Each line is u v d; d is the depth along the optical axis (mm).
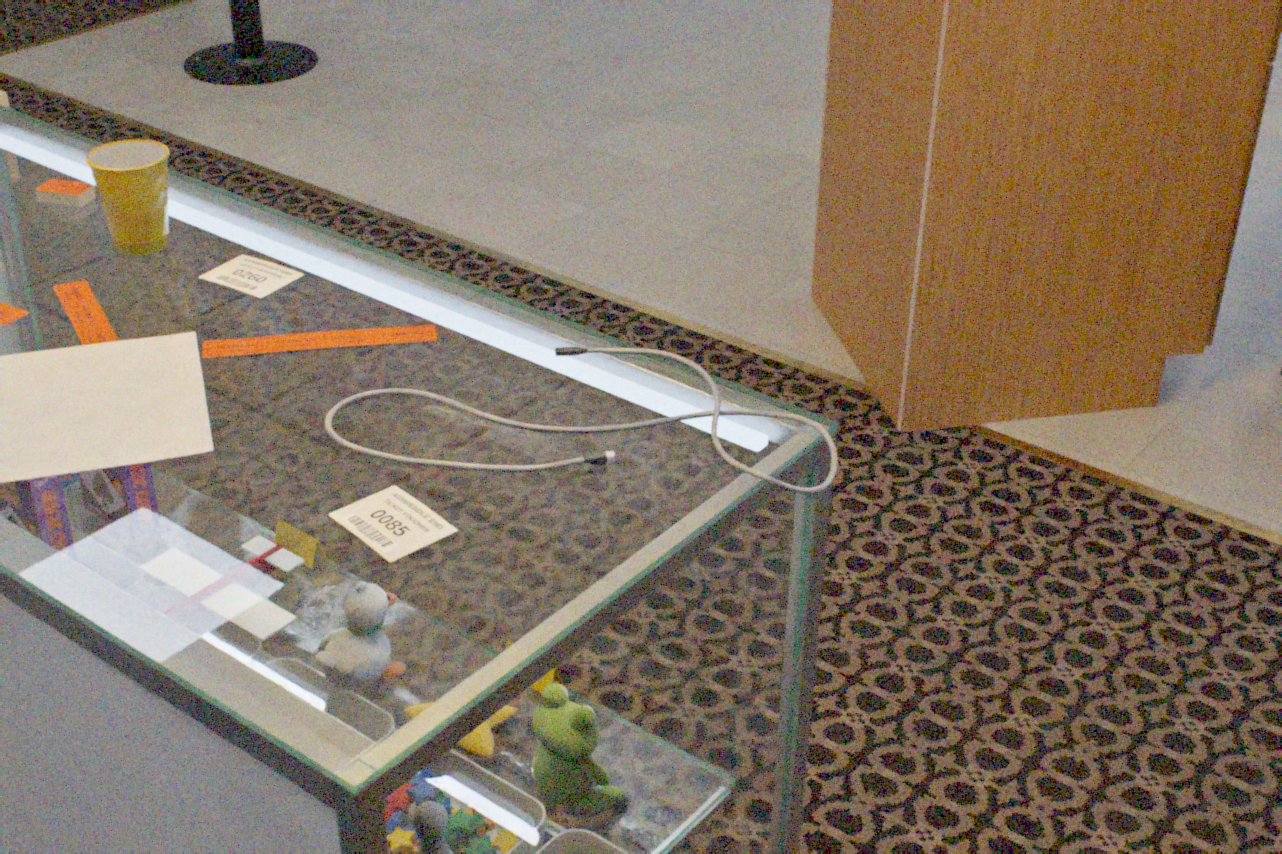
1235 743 2398
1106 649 2582
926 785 2316
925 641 2594
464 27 5269
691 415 1336
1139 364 3174
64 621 1132
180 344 1438
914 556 2792
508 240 3874
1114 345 3138
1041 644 2591
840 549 2808
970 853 2206
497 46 5108
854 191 3270
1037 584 2727
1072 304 3069
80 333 1454
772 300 3618
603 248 3841
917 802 2287
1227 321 3553
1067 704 2468
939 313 3019
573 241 3873
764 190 4148
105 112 4574
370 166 4258
